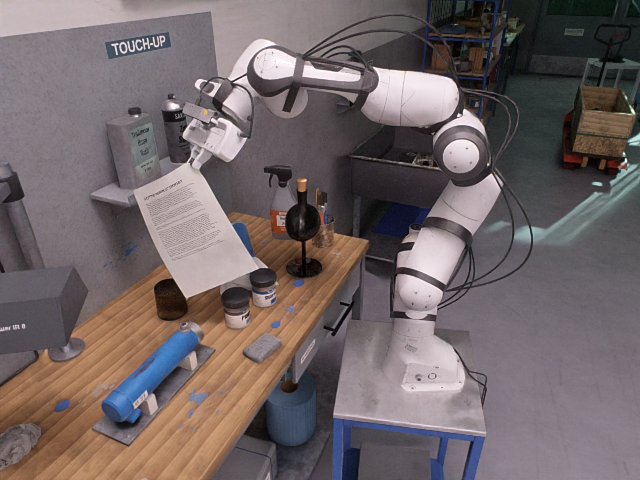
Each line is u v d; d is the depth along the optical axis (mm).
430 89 915
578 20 8265
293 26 2041
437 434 1162
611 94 5139
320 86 907
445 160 910
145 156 1240
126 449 942
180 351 1085
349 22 2601
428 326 1180
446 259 1050
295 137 2274
